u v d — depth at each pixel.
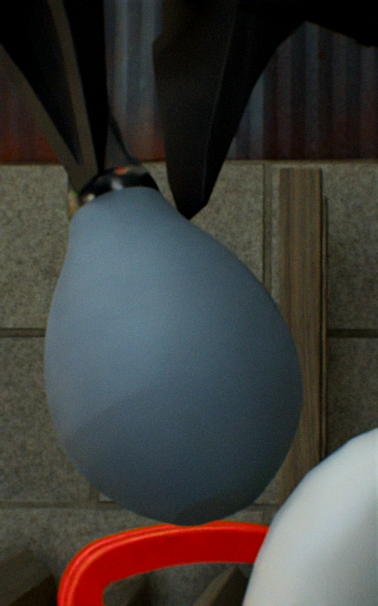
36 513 1.867
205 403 0.350
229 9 0.417
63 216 1.877
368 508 0.333
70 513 1.862
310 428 1.506
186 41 0.437
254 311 0.363
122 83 1.880
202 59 0.421
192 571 1.844
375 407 1.829
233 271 0.369
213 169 0.397
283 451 0.368
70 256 0.382
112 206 0.383
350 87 1.850
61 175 1.879
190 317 0.354
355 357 1.834
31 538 1.866
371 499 0.334
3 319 1.880
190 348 0.351
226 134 0.402
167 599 1.846
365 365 1.832
